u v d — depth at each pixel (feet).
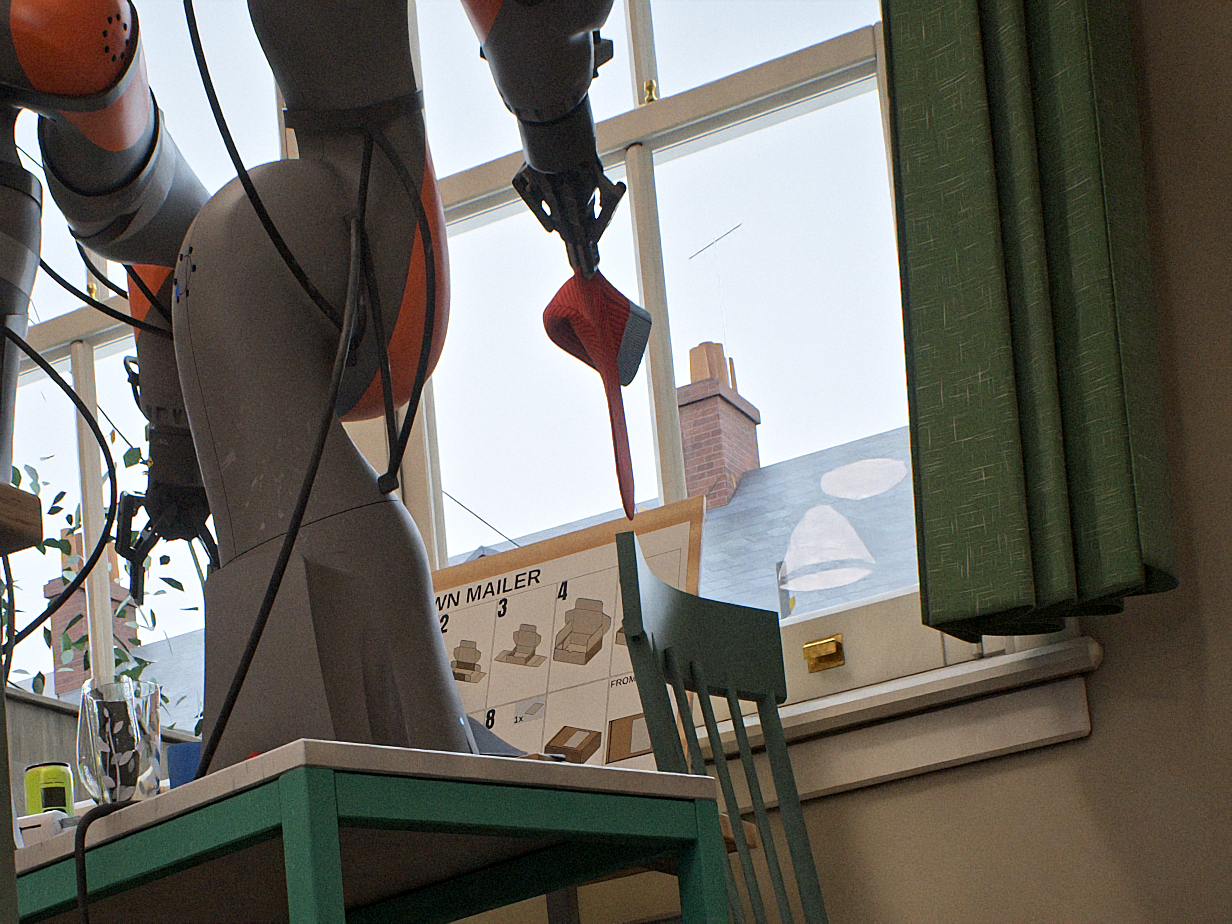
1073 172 9.164
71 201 8.792
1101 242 9.065
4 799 4.199
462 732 6.637
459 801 6.115
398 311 6.838
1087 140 9.117
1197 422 9.465
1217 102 9.537
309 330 6.668
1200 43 9.585
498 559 10.121
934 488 9.215
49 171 8.754
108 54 8.243
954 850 9.732
